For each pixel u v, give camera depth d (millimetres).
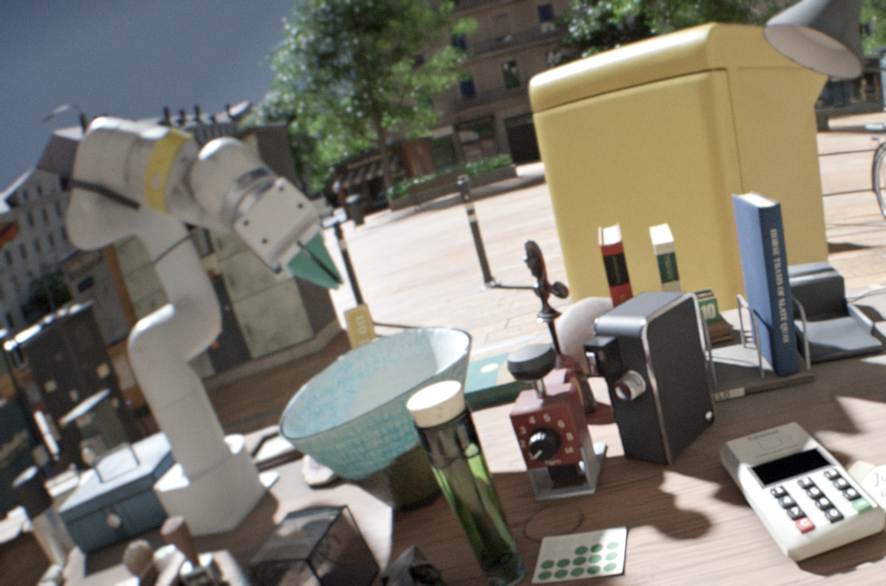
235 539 619
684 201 1746
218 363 4053
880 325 863
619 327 557
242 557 583
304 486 708
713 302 873
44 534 654
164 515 670
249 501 678
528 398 568
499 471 661
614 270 635
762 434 590
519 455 686
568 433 561
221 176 457
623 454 653
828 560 471
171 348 566
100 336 2549
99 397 1082
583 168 1917
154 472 647
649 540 523
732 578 469
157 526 672
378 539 579
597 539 531
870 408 662
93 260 3386
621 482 607
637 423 606
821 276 883
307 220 511
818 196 2051
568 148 1911
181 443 602
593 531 545
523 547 538
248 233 476
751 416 684
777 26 436
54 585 579
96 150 402
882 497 526
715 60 1459
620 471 625
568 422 555
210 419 636
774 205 628
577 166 1928
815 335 828
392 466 546
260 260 511
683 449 631
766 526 501
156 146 425
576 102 1793
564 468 598
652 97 1619
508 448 705
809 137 1931
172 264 603
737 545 502
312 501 670
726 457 575
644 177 1788
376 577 525
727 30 1459
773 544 496
